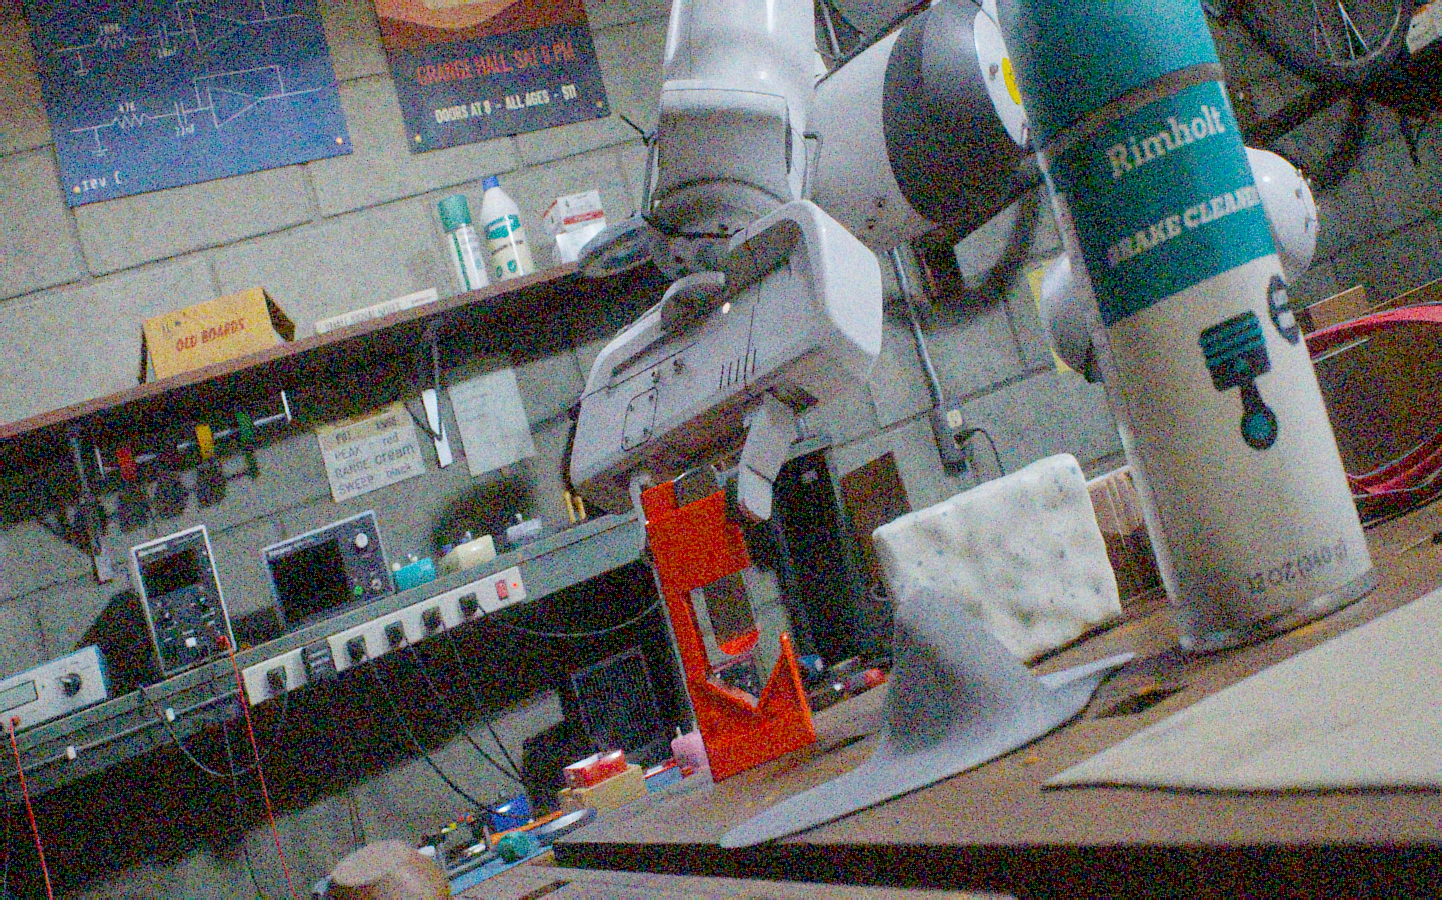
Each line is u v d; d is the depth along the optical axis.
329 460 2.454
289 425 2.442
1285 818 0.261
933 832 0.371
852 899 0.336
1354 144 3.576
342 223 2.540
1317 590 0.436
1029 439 3.035
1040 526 0.607
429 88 2.641
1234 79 3.422
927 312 2.990
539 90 2.727
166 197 2.428
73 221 2.368
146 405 2.194
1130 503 0.695
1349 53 3.633
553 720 2.533
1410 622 0.370
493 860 1.956
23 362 2.297
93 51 2.419
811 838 0.431
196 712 2.065
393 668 2.441
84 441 2.246
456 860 2.183
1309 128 3.524
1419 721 0.280
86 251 2.363
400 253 2.570
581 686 2.366
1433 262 3.616
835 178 0.798
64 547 2.274
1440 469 0.576
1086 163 0.458
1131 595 0.694
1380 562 0.491
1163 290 0.447
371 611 2.182
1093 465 3.095
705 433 0.711
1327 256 3.479
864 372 0.646
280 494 2.417
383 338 2.370
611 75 2.797
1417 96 3.700
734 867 0.485
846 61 0.810
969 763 0.432
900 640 0.475
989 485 0.608
